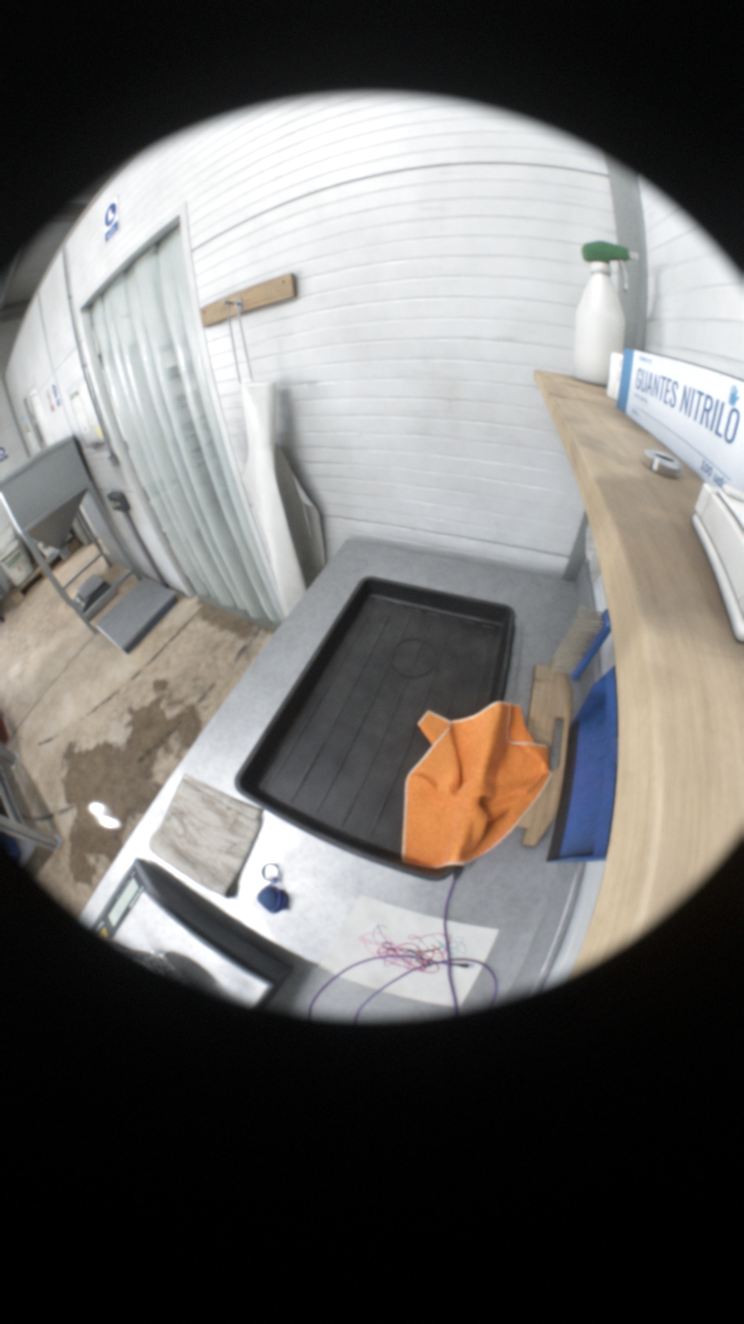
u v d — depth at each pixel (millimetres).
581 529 746
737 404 81
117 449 1422
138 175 365
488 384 638
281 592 1255
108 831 835
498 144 236
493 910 270
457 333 590
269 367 816
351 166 365
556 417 246
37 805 784
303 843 397
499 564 932
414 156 316
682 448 146
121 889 233
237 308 666
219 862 350
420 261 505
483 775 427
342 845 360
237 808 441
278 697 640
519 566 905
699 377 111
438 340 617
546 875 297
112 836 820
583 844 243
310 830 380
